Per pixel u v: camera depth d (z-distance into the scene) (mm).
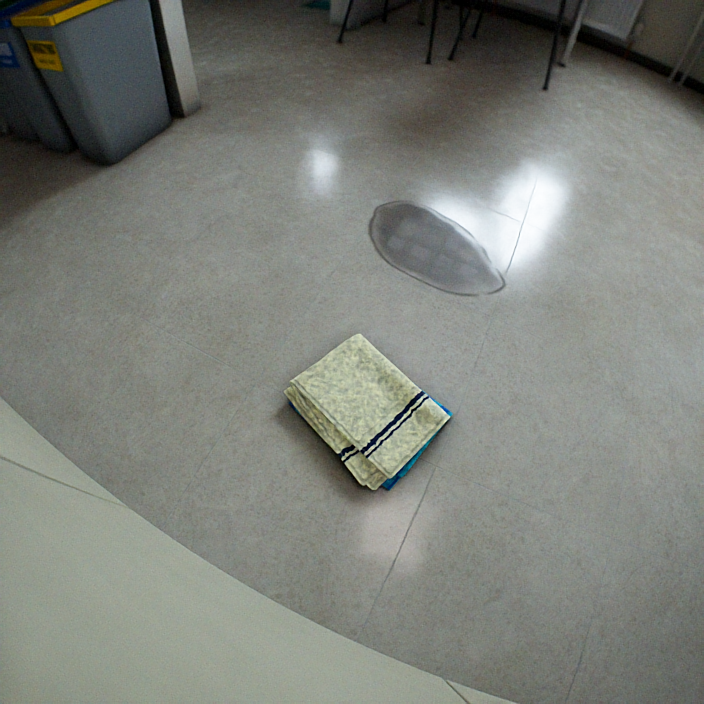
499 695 432
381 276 823
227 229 871
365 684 215
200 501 561
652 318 822
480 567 536
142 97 959
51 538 161
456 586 520
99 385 646
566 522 575
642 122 1436
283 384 679
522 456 635
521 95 1401
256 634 220
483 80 1445
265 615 287
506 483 609
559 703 422
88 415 613
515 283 841
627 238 969
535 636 479
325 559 532
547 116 1320
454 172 1047
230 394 661
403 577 524
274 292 783
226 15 1814
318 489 588
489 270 856
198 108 1175
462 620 492
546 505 590
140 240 840
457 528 567
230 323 737
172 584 226
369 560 535
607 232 973
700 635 462
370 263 841
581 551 549
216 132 1097
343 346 681
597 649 464
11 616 80
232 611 245
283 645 225
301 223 894
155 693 92
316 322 752
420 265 847
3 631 71
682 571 524
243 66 1386
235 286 785
